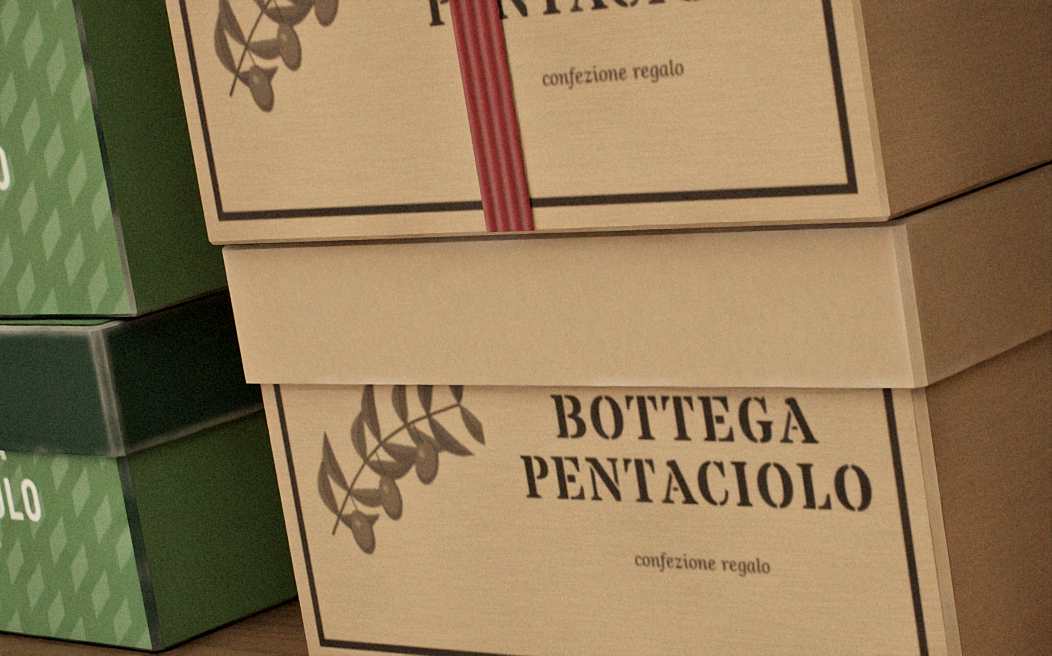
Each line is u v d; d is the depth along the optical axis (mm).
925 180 605
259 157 707
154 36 769
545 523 685
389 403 708
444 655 716
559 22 637
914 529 618
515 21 645
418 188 676
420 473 707
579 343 662
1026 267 635
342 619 737
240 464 804
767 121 608
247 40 701
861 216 598
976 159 619
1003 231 628
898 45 597
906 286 603
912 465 614
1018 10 631
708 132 618
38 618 818
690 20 614
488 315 677
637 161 633
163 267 772
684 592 662
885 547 624
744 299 629
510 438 685
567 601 686
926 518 615
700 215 625
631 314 650
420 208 677
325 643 743
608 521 672
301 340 719
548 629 692
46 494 802
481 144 659
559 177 648
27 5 763
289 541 742
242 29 701
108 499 783
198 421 790
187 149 778
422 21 663
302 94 693
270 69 698
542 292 665
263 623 800
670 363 646
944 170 610
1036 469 642
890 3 595
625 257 647
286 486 738
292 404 730
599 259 652
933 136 607
